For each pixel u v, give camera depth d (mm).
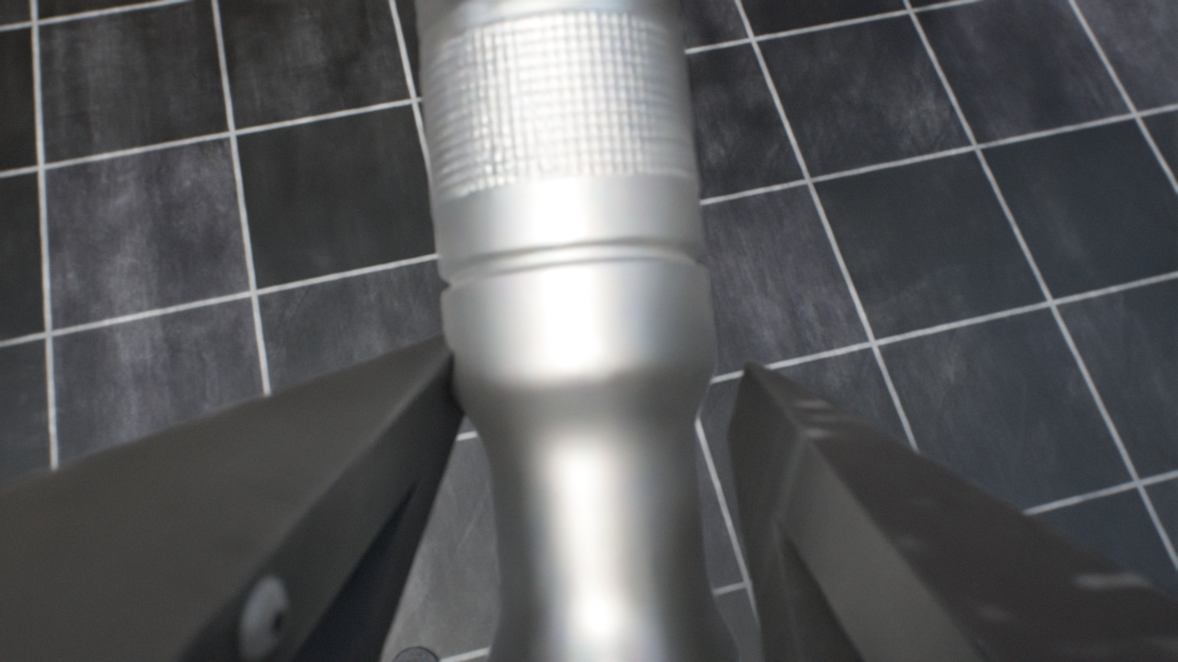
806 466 82
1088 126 492
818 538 79
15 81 478
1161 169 483
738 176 472
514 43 90
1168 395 435
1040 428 427
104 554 52
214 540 55
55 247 443
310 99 480
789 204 467
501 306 89
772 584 90
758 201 467
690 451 96
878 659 66
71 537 53
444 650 381
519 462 92
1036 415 429
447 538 398
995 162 481
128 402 415
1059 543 67
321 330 432
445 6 94
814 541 80
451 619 385
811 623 84
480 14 91
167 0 501
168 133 469
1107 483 418
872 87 497
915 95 496
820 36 508
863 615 69
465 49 92
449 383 96
